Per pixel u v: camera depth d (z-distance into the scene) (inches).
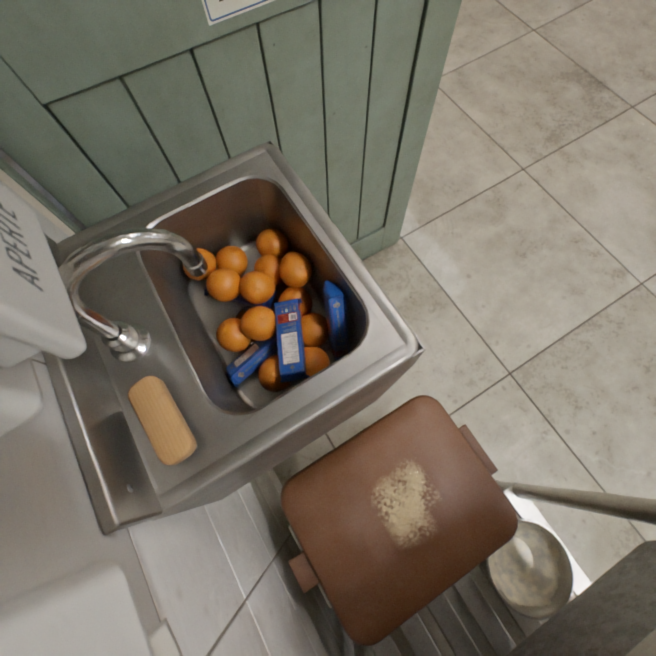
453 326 53.63
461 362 51.74
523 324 53.44
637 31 74.25
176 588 13.75
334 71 27.58
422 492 25.30
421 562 23.92
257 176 20.46
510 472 46.59
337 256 18.47
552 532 34.62
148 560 13.09
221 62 22.99
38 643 2.72
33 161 21.94
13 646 2.56
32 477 10.28
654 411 48.71
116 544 11.98
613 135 65.29
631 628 16.42
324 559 24.29
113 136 23.35
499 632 34.90
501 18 77.08
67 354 6.21
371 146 36.77
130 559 12.22
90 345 16.43
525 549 37.11
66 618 3.02
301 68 26.04
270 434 15.51
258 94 26.02
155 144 25.22
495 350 52.20
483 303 54.75
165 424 14.49
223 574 17.94
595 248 57.49
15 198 6.97
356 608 23.22
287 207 20.66
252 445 15.37
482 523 24.62
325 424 19.77
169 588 13.35
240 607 17.88
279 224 23.15
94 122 22.14
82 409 13.13
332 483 25.76
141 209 19.78
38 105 19.84
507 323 53.56
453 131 66.64
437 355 52.19
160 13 19.22
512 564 36.69
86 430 12.71
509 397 49.86
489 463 27.00
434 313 54.41
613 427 48.14
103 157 24.12
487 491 25.43
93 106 21.42
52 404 12.78
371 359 16.59
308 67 26.25
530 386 50.29
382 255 58.02
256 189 21.20
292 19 23.03
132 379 16.55
